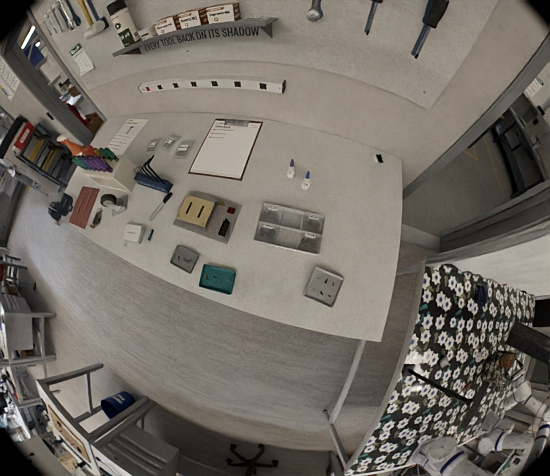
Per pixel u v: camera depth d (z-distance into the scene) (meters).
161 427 1.024
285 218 0.635
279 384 1.240
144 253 0.599
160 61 0.458
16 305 0.628
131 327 1.308
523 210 0.576
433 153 0.606
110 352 1.212
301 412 1.163
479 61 0.180
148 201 0.652
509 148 1.927
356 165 0.700
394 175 0.695
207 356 1.288
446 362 0.581
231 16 0.268
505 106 0.226
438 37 0.194
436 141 0.544
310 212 0.616
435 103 0.406
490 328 0.642
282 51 0.415
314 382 1.245
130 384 1.139
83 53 0.281
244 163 0.688
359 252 0.611
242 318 1.381
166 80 0.567
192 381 1.216
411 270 0.871
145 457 0.449
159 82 0.567
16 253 1.369
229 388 1.217
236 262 0.599
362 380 1.238
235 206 0.633
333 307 0.566
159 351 1.271
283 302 0.569
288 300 0.571
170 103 0.728
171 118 0.774
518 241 0.269
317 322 0.554
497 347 0.596
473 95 0.290
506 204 0.749
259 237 0.617
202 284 0.575
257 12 0.288
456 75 0.272
